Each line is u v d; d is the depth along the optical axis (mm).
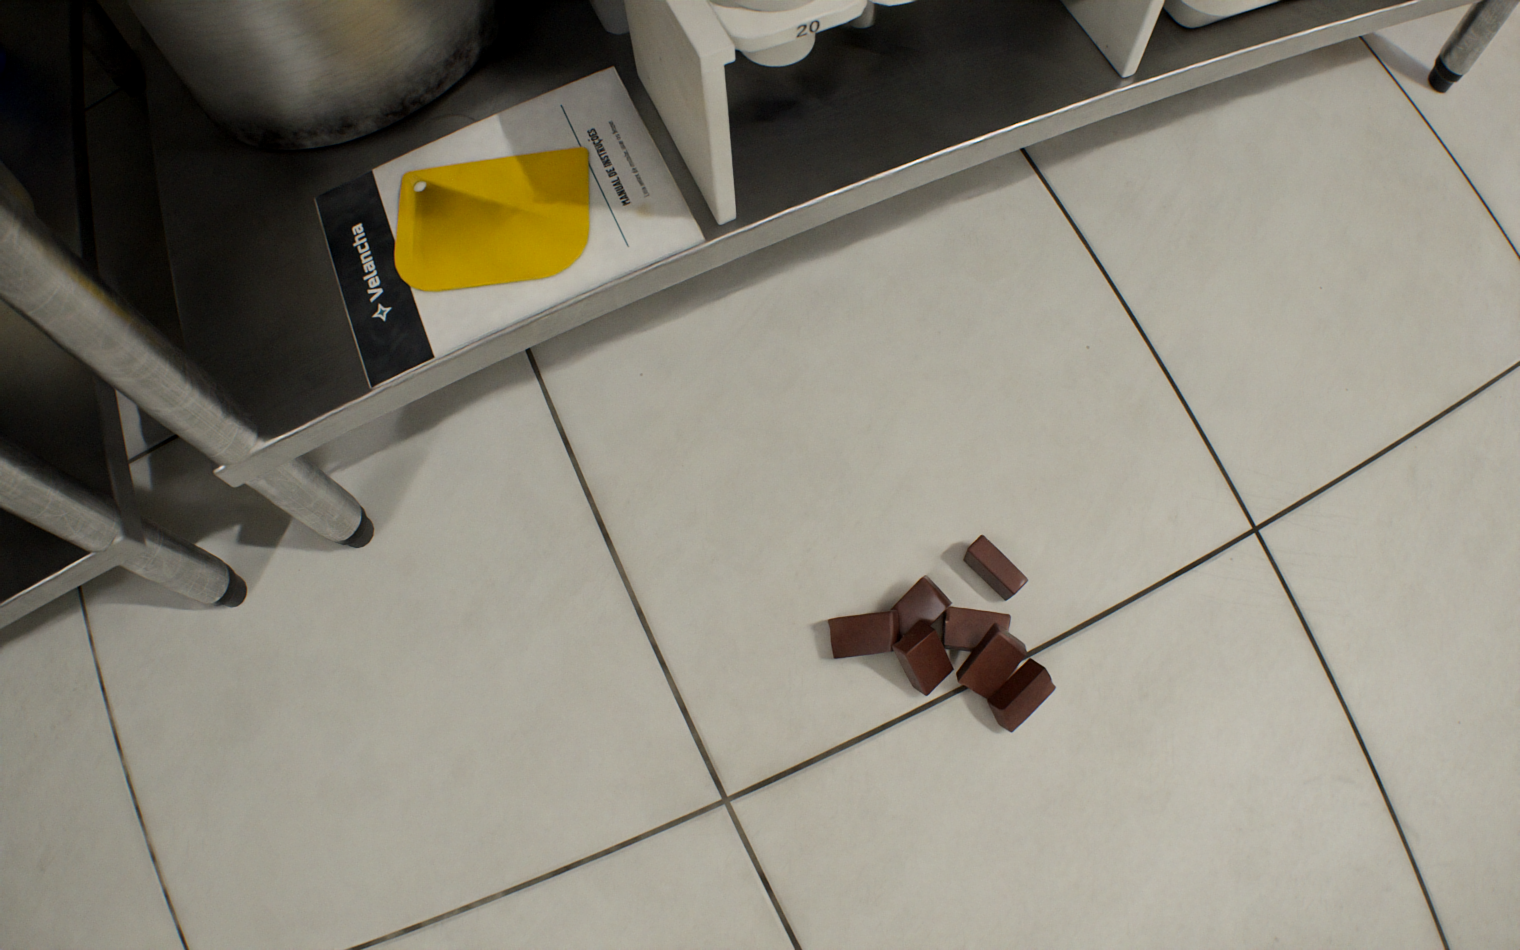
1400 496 786
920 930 697
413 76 618
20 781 727
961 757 735
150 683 756
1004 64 655
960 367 826
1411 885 687
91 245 678
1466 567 766
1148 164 885
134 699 752
